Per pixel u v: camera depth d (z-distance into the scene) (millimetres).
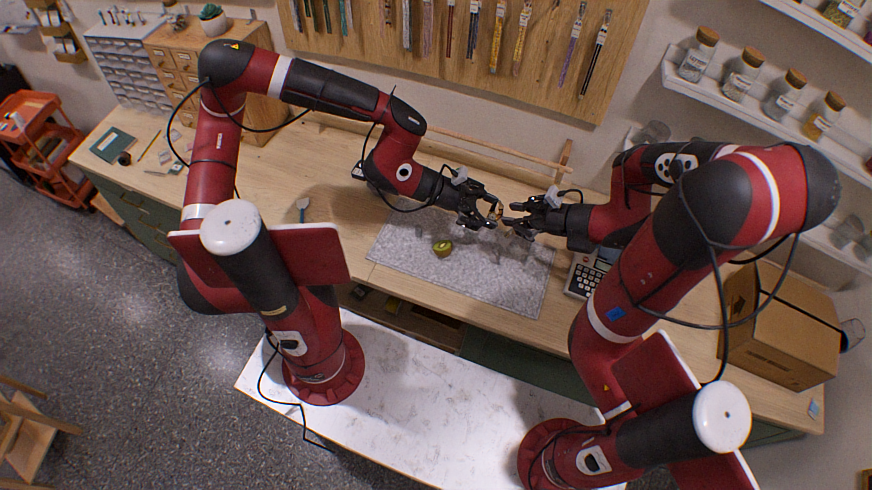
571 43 826
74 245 2198
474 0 819
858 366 858
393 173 911
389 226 1215
